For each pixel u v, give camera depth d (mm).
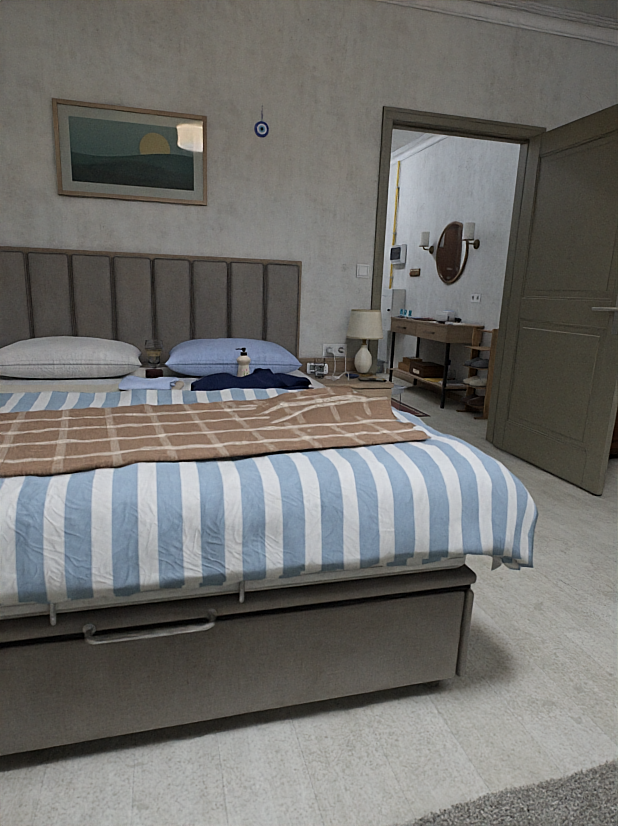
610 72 3484
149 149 2887
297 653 1295
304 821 1103
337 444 1330
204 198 3005
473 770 1235
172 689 1229
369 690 1382
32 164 2774
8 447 1216
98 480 1065
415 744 1301
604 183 2871
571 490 3064
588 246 2990
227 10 2839
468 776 1219
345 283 3354
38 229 2850
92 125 2792
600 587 2041
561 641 1711
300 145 3093
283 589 1278
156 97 2848
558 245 3214
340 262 3314
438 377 5622
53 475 1098
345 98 3097
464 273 5339
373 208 3289
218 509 1080
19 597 997
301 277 3273
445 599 1377
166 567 1065
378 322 3221
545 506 2815
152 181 2927
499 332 3871
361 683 1369
